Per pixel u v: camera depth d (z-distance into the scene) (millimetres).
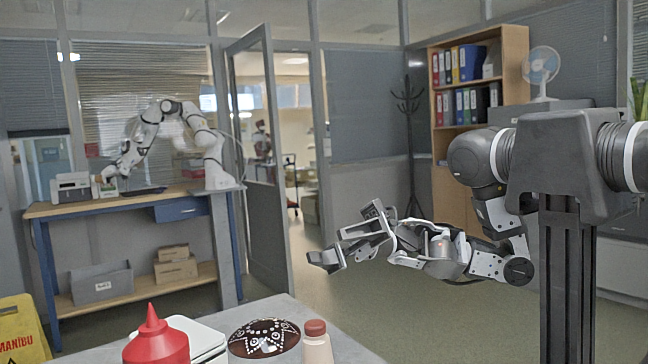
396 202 4667
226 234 2763
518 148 645
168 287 2938
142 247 3313
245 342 832
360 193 4397
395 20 6718
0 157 2424
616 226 2571
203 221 3553
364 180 4412
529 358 2106
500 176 702
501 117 2941
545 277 667
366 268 3664
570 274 642
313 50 3970
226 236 2764
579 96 3087
